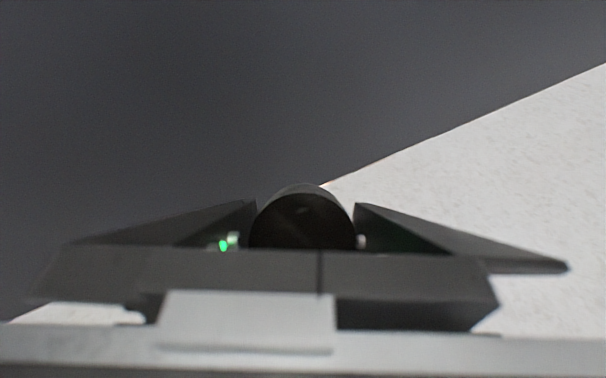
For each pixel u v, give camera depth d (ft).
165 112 0.483
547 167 0.875
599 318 0.627
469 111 0.955
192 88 0.474
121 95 0.433
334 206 0.401
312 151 0.736
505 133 0.968
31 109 0.394
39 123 0.411
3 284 0.597
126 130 0.476
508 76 0.904
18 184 0.461
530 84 1.012
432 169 0.893
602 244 0.724
